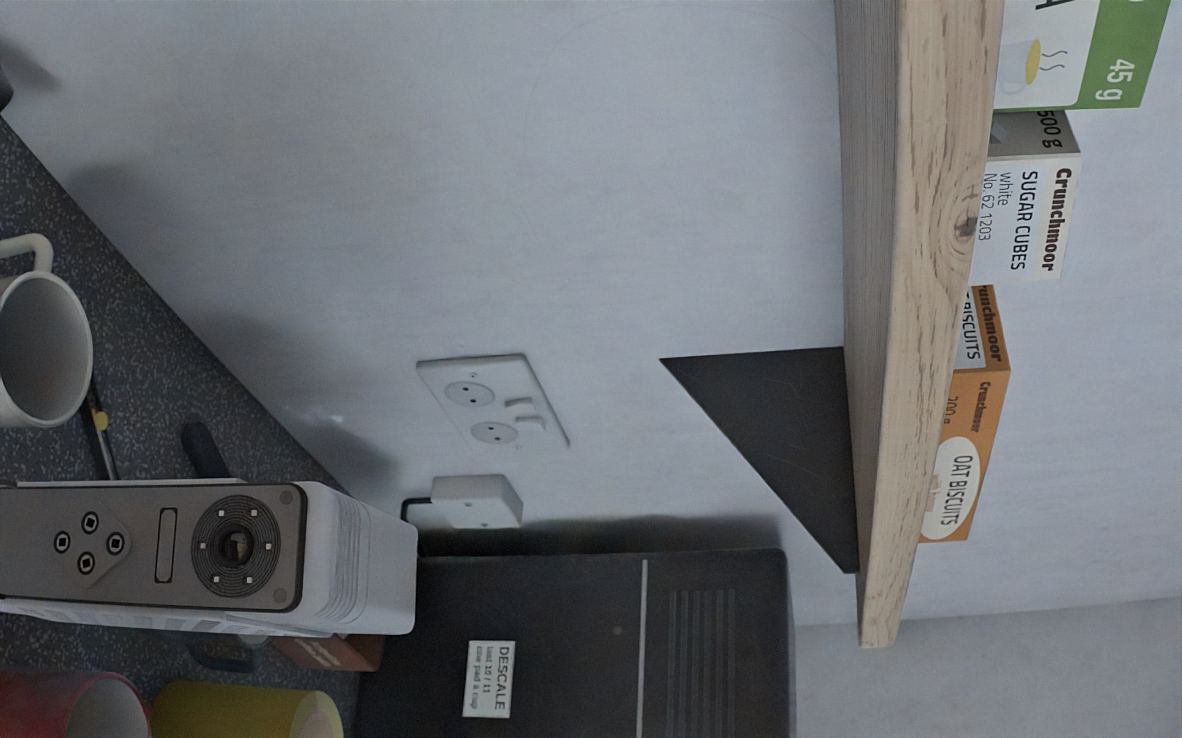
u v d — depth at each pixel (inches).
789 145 21.29
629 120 20.93
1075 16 11.41
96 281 24.52
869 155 13.76
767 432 27.22
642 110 20.65
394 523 17.22
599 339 28.47
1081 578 44.79
